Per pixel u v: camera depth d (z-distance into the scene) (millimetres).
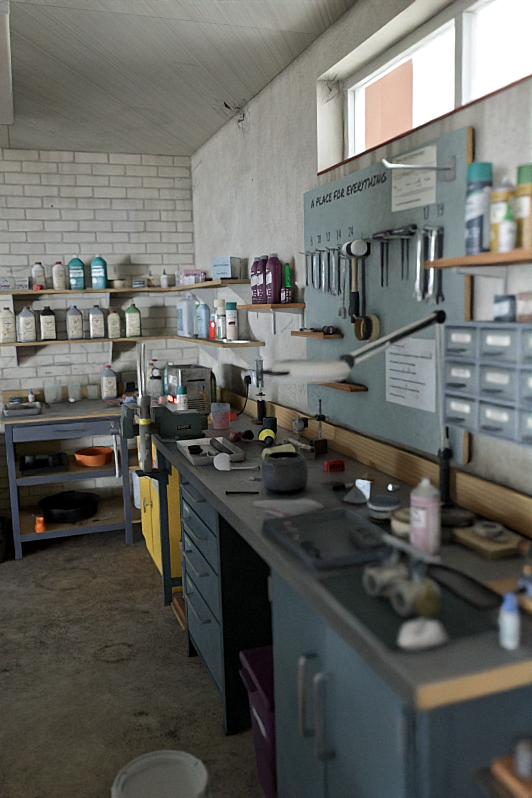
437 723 1112
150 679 2785
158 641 3099
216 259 3716
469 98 2100
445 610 1324
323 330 2670
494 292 1828
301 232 3041
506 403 1561
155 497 3741
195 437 3114
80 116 3760
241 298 3652
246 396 3779
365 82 2697
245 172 3713
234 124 3834
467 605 1342
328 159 2843
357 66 2643
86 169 4614
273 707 1873
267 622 2411
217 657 2465
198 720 2500
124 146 4488
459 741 1134
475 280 1901
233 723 2414
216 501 2185
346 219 2537
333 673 1407
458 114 1919
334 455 2703
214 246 4408
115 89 3313
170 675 2810
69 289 4673
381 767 1229
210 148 4331
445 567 1531
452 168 1898
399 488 2203
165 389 4847
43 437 4127
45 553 4261
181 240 4880
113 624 3278
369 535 1671
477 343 1647
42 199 4549
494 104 1774
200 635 2713
